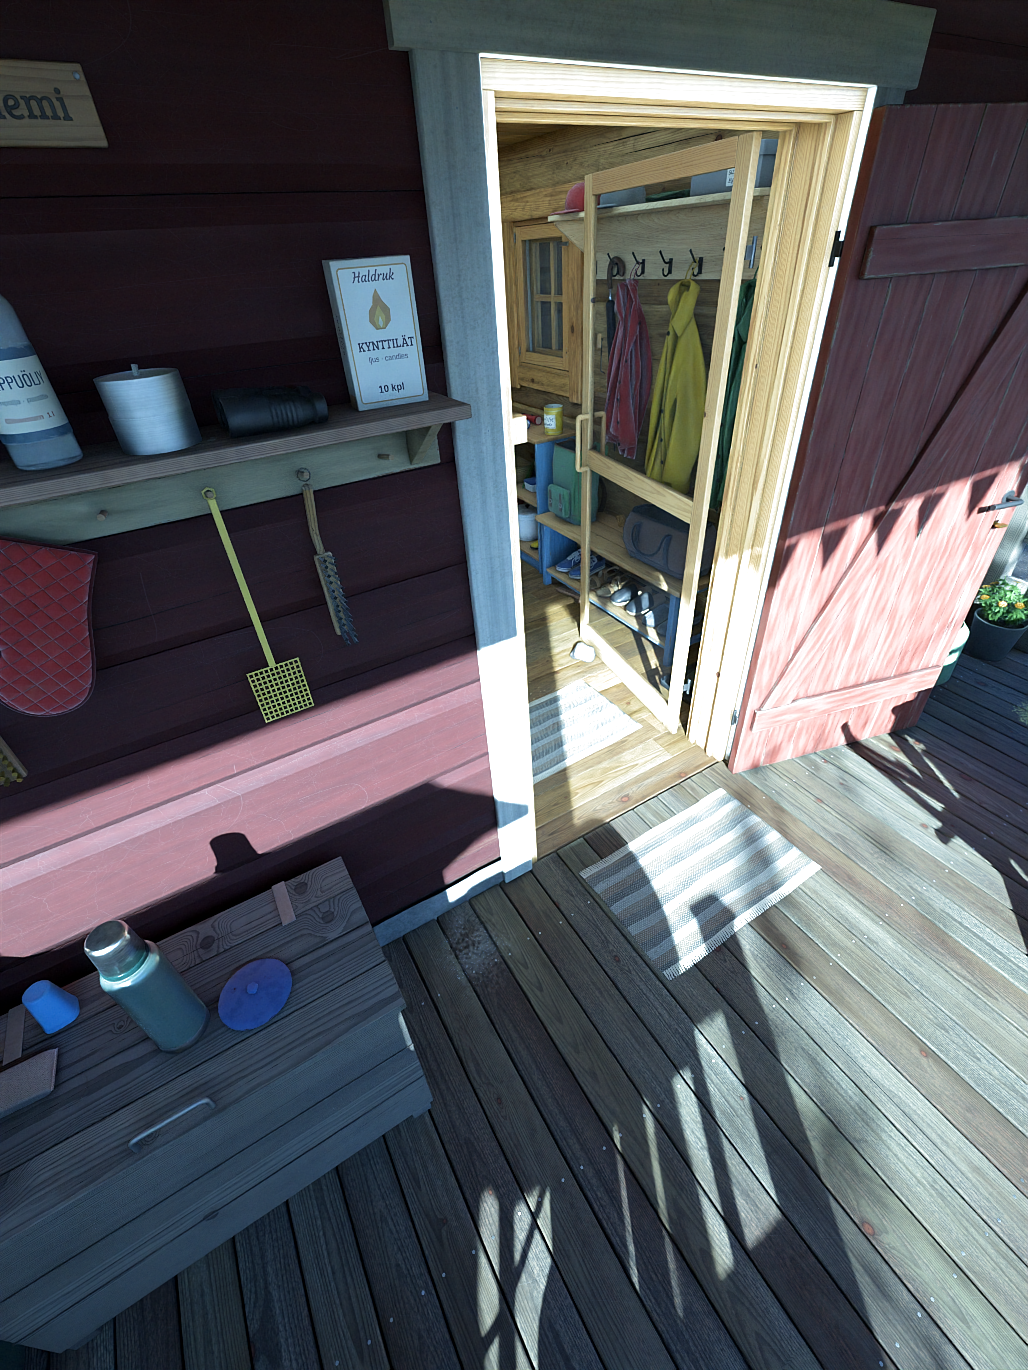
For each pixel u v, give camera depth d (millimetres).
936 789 2309
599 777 2459
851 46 1198
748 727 2275
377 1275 1290
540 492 3689
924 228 1378
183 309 881
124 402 790
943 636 2292
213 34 762
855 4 1160
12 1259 977
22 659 931
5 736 1038
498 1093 1556
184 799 1303
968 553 2070
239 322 923
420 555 1286
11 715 1033
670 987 1753
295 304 949
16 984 1288
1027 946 1794
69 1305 1126
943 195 1367
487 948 1882
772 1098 1514
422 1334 1216
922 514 1905
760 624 2027
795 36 1129
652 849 2149
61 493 766
